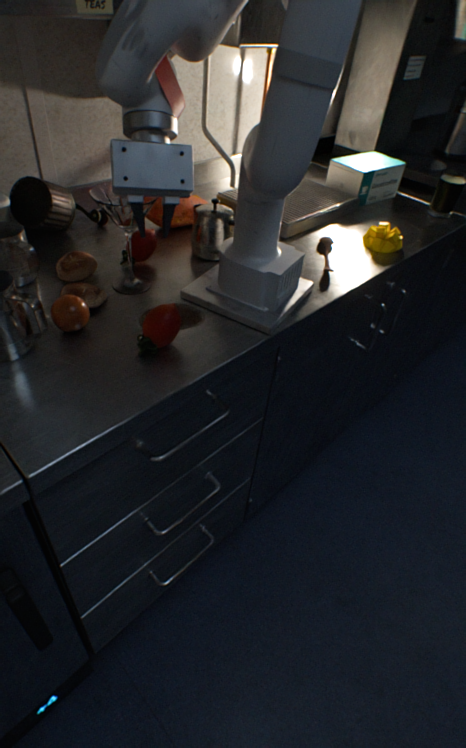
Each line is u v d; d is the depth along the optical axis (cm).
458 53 164.7
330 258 98.3
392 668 116.4
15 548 58.5
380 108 140.8
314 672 114.2
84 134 98.5
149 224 103.9
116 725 102.8
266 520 145.8
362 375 136.5
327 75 49.3
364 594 130.3
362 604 128.1
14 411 57.1
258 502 128.4
